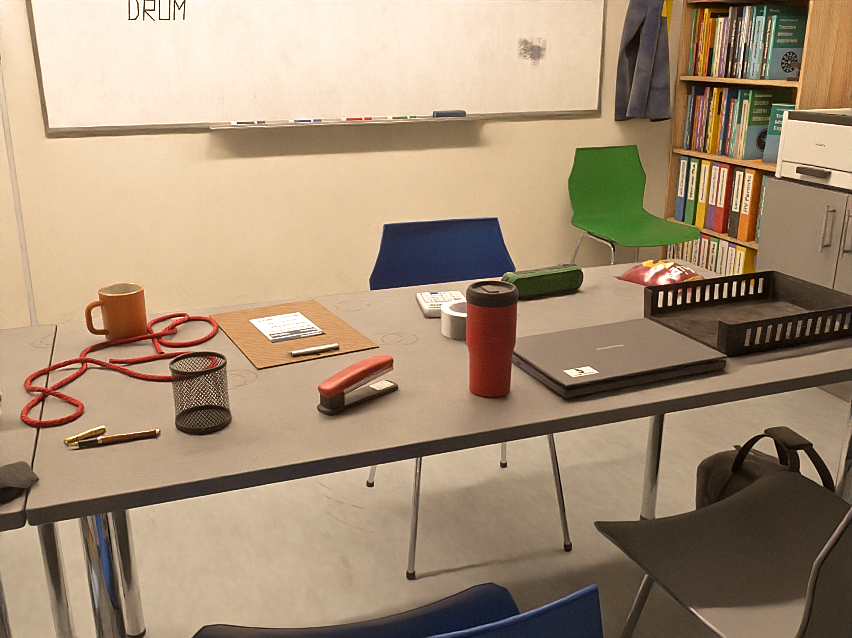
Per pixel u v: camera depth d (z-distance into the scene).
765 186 3.515
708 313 1.701
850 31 3.227
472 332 1.281
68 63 3.041
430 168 3.672
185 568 2.088
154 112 3.193
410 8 3.415
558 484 2.124
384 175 3.607
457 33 3.516
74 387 1.351
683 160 3.968
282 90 3.335
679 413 2.954
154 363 1.452
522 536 2.221
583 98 3.815
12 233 3.160
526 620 0.703
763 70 3.473
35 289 3.249
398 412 1.257
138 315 1.551
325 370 1.419
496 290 1.280
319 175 3.507
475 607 1.224
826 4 3.150
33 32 2.968
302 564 2.103
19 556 2.138
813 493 1.520
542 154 3.844
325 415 1.248
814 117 2.989
